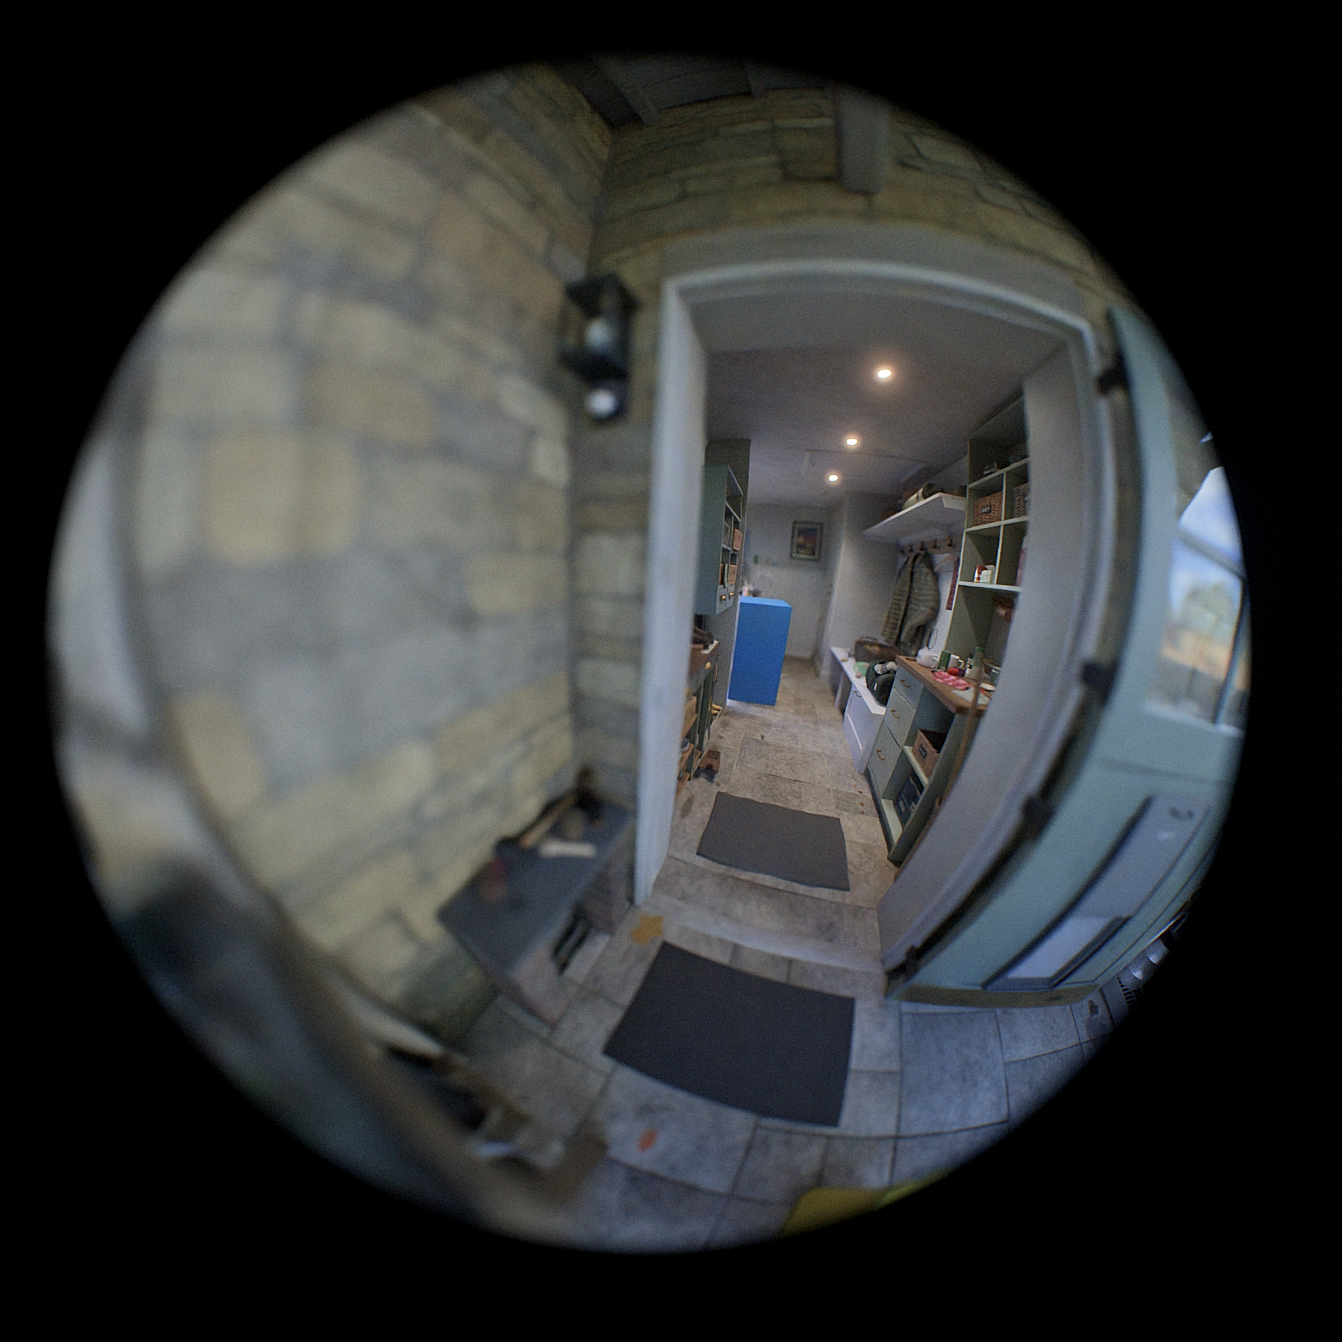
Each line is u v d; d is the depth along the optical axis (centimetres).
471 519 50.1
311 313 15.2
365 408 28.2
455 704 54.0
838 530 354.3
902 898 80.1
